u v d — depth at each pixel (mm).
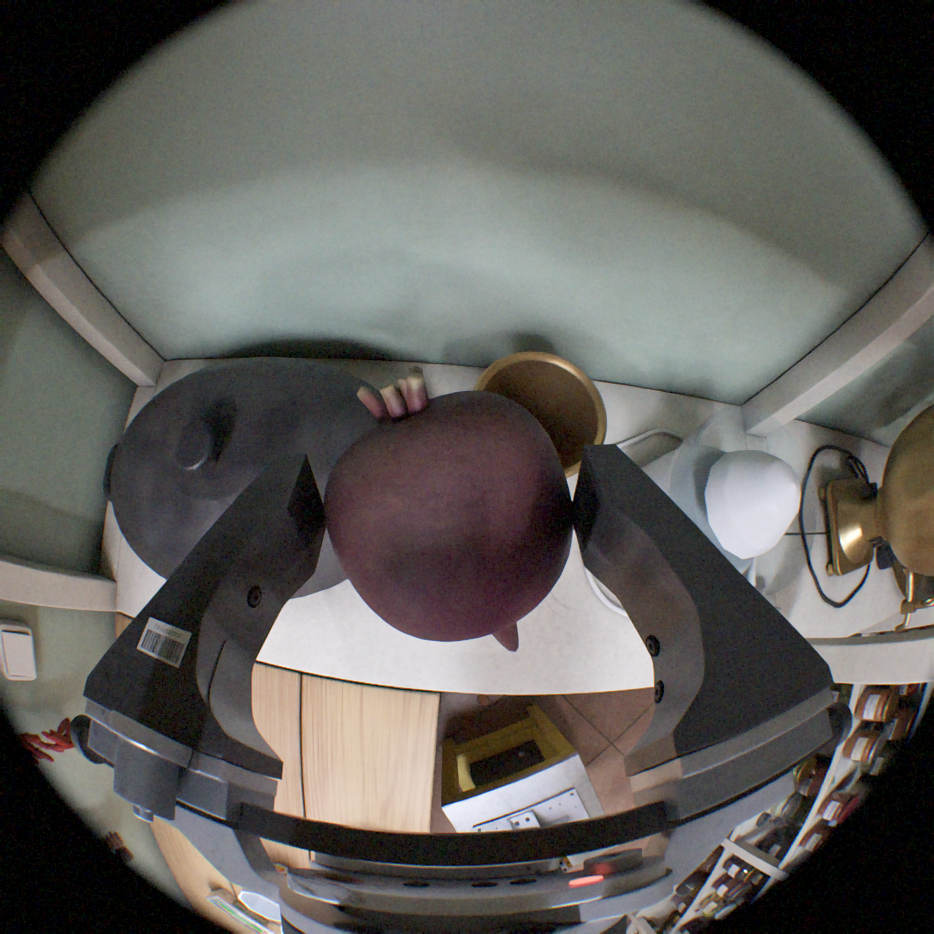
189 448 231
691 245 237
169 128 133
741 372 385
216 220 234
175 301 327
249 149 175
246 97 133
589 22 90
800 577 391
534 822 621
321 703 383
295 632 360
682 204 204
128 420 414
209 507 250
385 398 111
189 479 253
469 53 123
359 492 95
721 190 180
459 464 90
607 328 359
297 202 231
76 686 262
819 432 455
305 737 368
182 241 247
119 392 402
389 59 126
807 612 377
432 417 99
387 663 357
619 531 88
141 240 231
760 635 59
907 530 225
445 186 223
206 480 254
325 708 382
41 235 146
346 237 270
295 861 300
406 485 90
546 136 177
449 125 175
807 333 287
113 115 90
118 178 154
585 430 344
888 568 370
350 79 137
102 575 355
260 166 192
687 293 289
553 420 390
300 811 333
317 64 122
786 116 96
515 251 279
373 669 354
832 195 132
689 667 63
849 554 366
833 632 367
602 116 154
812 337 289
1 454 186
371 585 97
